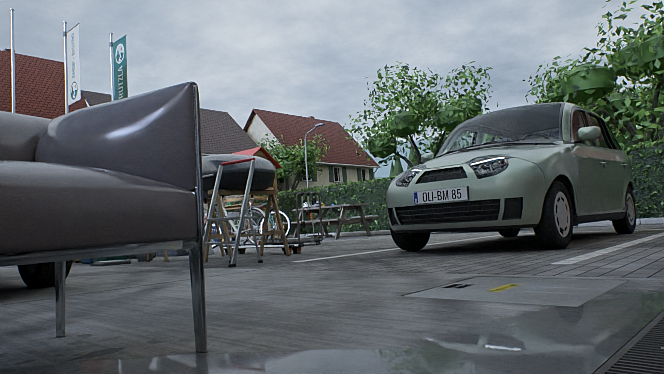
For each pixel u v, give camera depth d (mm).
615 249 3758
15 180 956
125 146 1327
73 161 1370
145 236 1176
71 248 1031
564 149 4355
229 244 4833
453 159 4379
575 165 4449
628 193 5928
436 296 2019
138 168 1322
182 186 1328
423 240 5141
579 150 4629
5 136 1420
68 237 1015
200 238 1323
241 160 4778
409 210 4479
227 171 5135
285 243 5563
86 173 1112
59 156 1395
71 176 1070
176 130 1321
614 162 5478
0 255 916
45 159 1427
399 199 4562
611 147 5730
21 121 1520
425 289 2234
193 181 1329
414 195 4402
